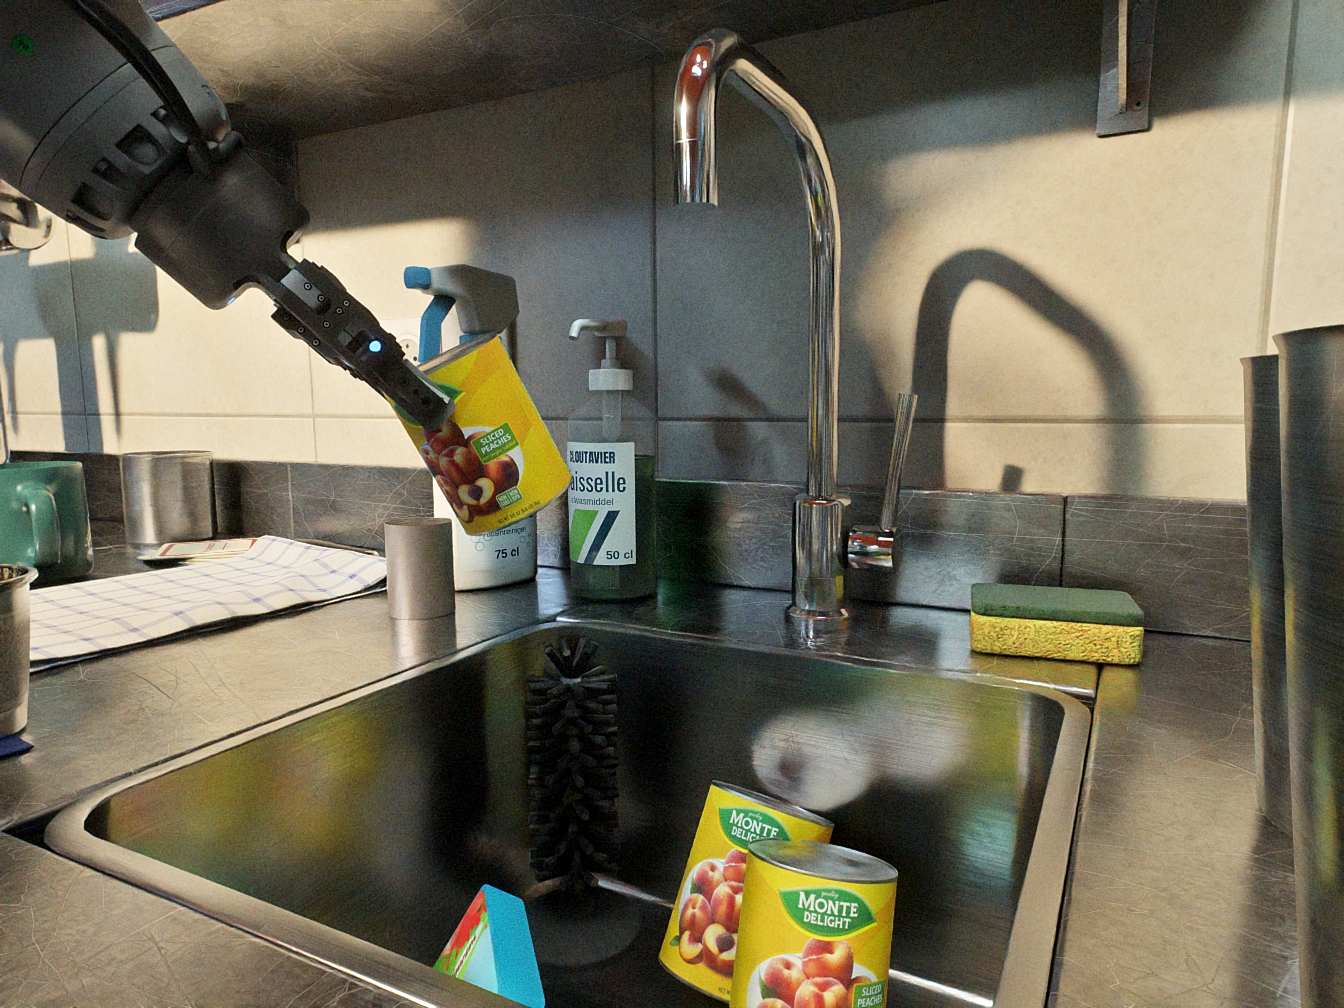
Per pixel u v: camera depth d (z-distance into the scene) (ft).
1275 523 1.002
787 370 2.334
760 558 2.355
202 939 0.856
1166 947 0.834
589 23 2.136
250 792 1.358
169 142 1.350
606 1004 1.652
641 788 1.986
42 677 1.670
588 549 2.224
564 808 1.783
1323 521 0.587
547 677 1.813
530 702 1.784
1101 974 0.795
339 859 1.519
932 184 2.108
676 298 2.467
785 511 2.305
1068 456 2.033
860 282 2.216
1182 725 1.384
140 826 1.212
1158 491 1.955
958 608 2.122
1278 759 1.038
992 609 1.745
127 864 0.999
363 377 1.510
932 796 1.666
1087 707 1.555
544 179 2.632
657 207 2.463
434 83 2.535
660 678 1.928
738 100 2.315
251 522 3.352
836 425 1.960
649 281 2.502
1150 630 1.937
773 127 2.279
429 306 2.284
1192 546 1.874
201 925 0.878
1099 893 0.921
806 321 2.294
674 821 1.953
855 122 2.178
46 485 2.468
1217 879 0.949
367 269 3.017
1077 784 1.180
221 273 1.440
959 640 1.863
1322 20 1.738
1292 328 1.811
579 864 1.764
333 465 3.105
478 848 1.843
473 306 2.331
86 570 2.602
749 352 2.380
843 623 1.962
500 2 2.024
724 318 2.404
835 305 1.918
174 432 3.630
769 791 1.831
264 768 1.377
